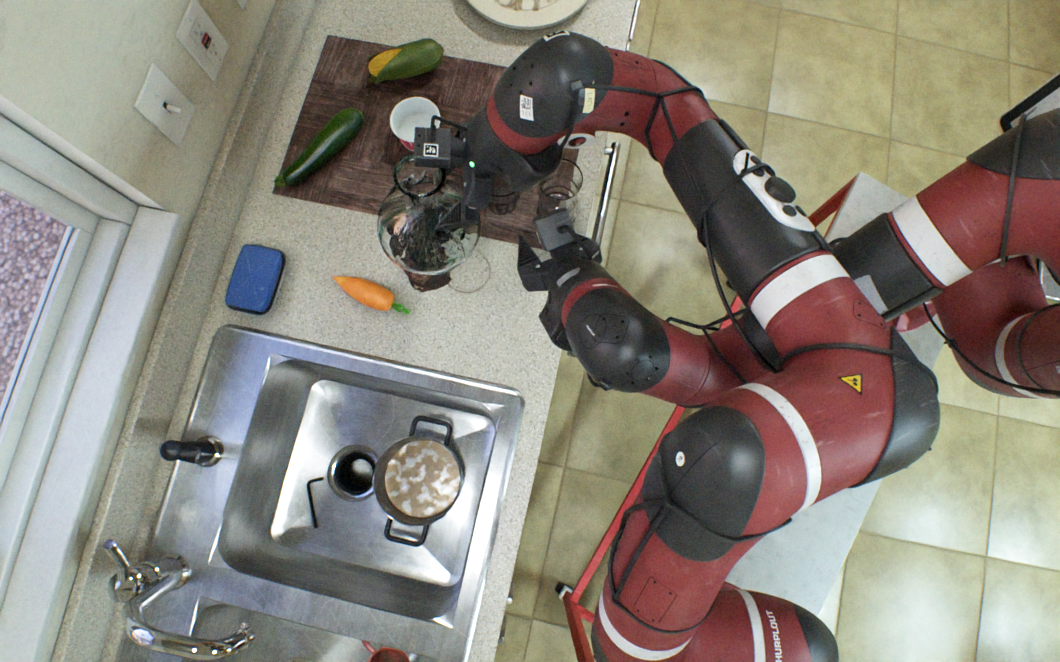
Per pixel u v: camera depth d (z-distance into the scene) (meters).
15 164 0.725
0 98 0.623
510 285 1.075
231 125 1.035
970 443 1.903
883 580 1.818
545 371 1.043
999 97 2.166
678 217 2.070
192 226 0.997
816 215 1.393
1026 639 1.773
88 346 0.879
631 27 1.312
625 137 2.134
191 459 0.907
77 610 0.873
